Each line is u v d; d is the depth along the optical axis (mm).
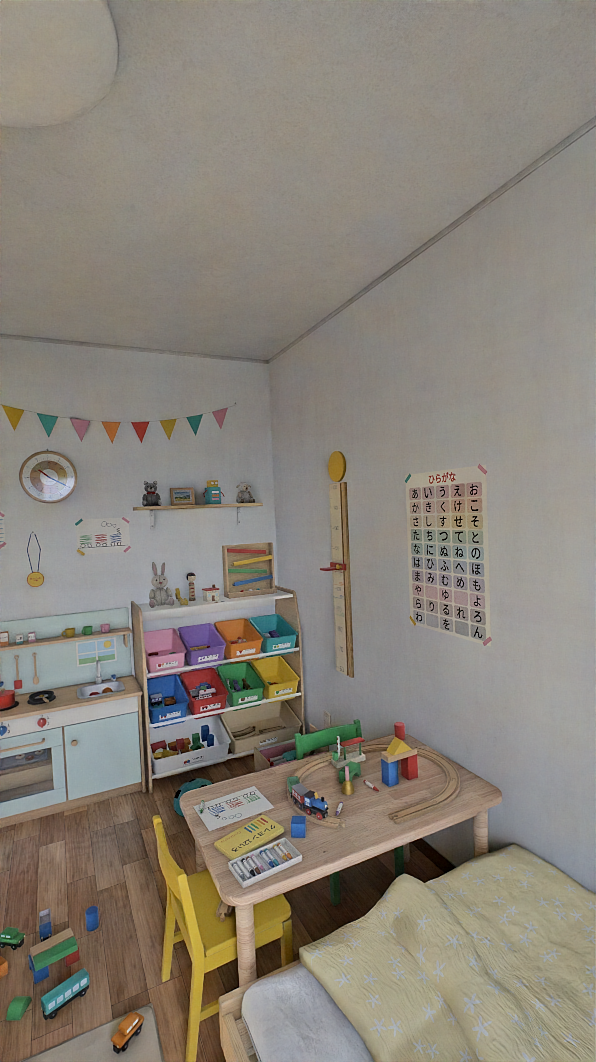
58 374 2778
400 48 1097
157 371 3008
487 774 1783
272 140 1353
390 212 1706
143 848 2231
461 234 1757
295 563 3110
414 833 1491
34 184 1490
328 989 1155
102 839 2306
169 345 2944
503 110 1283
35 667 2700
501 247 1609
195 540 3124
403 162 1461
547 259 1466
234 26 1032
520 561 1608
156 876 2054
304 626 3044
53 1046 1401
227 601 2921
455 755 1924
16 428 2694
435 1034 1007
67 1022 1472
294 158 1426
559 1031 993
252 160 1427
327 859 1384
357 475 2431
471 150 1423
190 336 2810
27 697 2640
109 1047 1392
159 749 2933
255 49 1085
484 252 1671
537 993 1077
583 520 1410
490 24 1051
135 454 2961
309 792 1591
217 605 2875
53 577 2783
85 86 1032
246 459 3260
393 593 2223
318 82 1176
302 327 2743
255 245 1881
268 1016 1127
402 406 2097
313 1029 1113
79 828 2395
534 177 1490
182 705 2732
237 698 2877
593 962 1142
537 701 1579
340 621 2613
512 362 1595
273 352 3153
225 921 1449
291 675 3119
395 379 2129
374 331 2245
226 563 3034
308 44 1079
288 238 1843
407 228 1809
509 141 1394
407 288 2029
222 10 998
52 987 1584
